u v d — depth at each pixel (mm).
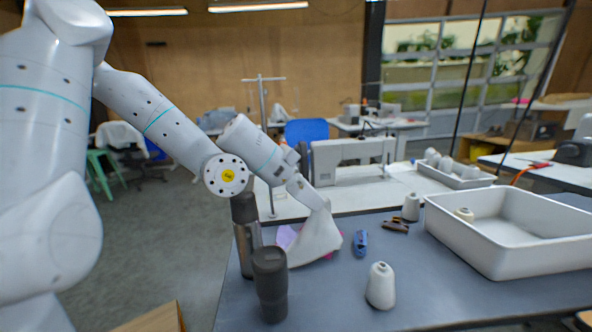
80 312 1390
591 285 570
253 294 582
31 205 250
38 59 323
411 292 562
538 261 571
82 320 1339
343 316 512
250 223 566
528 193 761
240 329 498
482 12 1132
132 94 467
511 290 560
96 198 2991
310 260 648
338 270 643
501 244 533
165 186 3256
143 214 2493
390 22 4167
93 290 1537
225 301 567
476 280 589
